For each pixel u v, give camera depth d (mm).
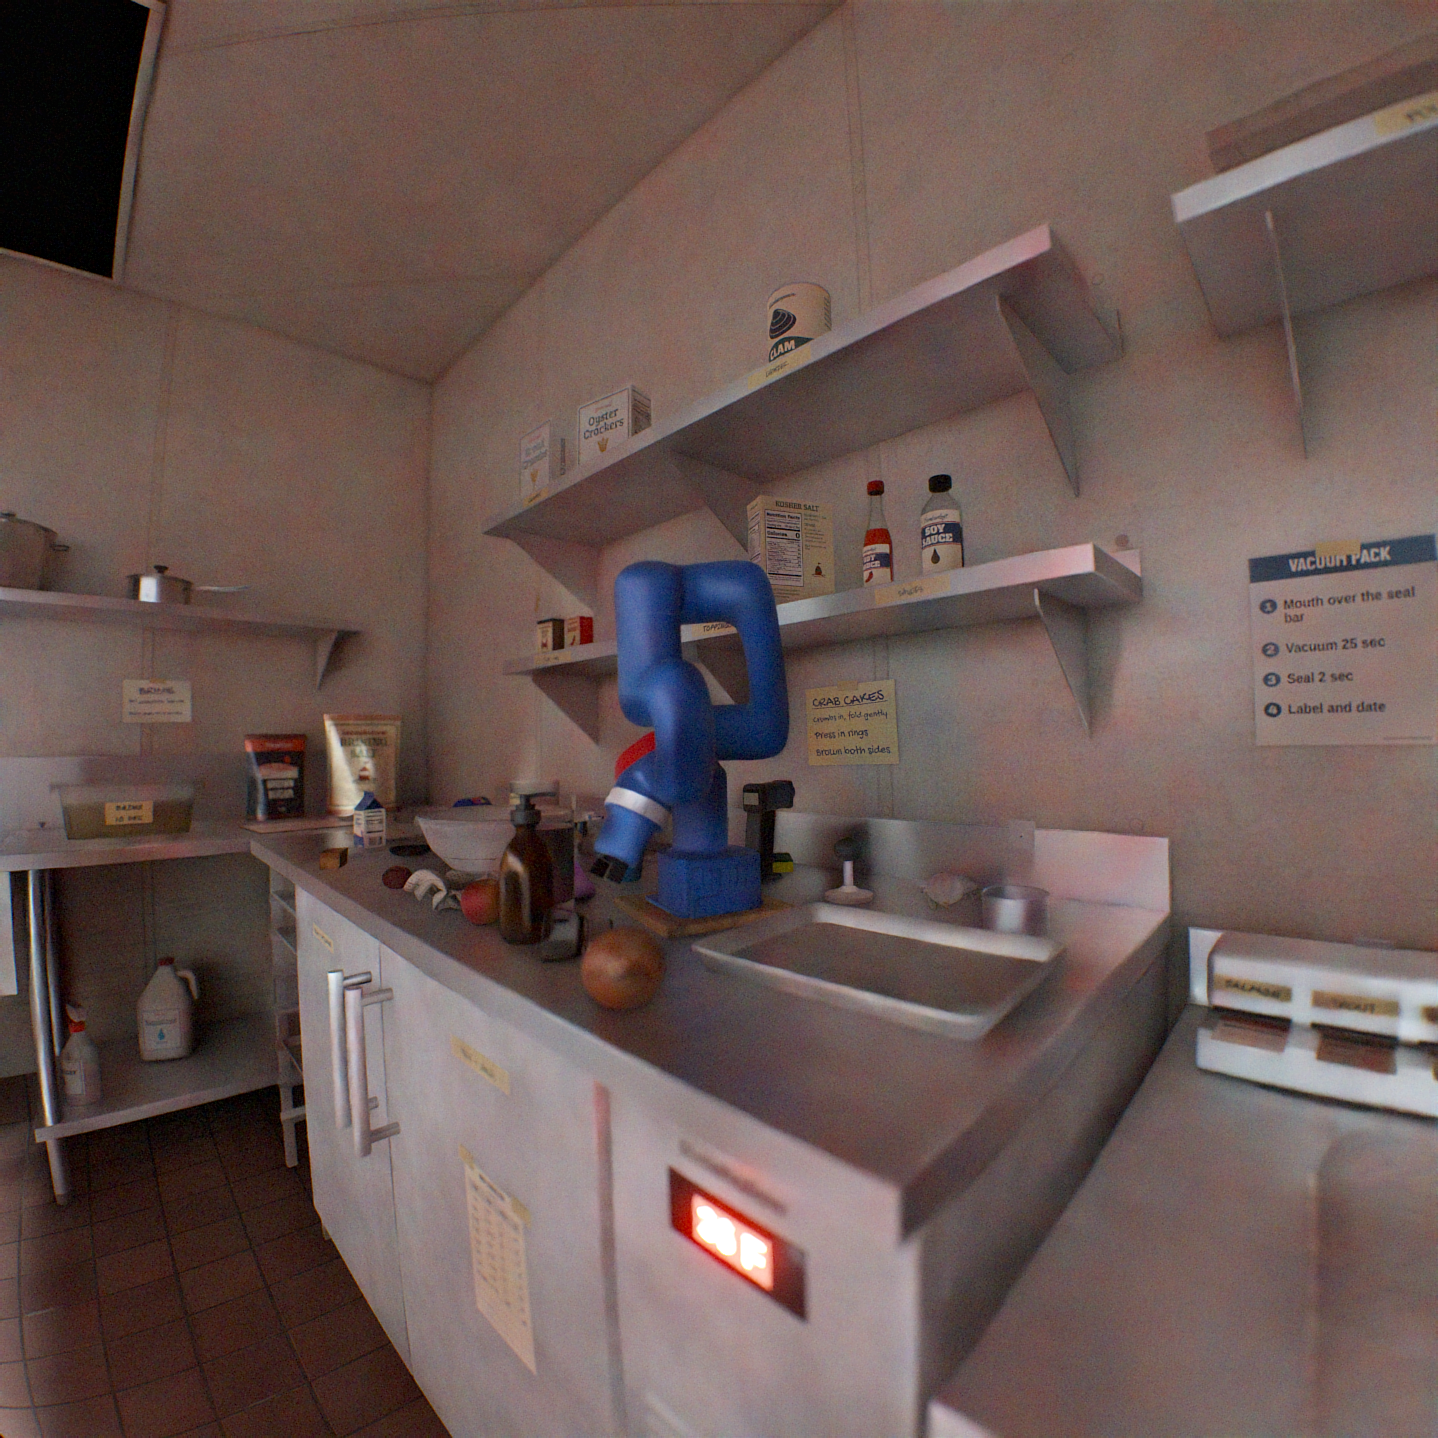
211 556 2152
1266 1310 347
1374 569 714
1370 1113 535
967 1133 396
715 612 848
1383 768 707
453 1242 764
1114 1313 363
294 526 2346
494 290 2170
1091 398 944
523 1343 642
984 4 1052
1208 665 838
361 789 2249
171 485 2070
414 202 1764
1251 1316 345
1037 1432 291
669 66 1407
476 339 2444
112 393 1948
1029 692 1003
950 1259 376
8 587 1578
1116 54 906
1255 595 799
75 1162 1513
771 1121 408
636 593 773
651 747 785
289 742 2174
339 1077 916
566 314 1986
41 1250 1171
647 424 1457
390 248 1937
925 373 959
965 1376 330
